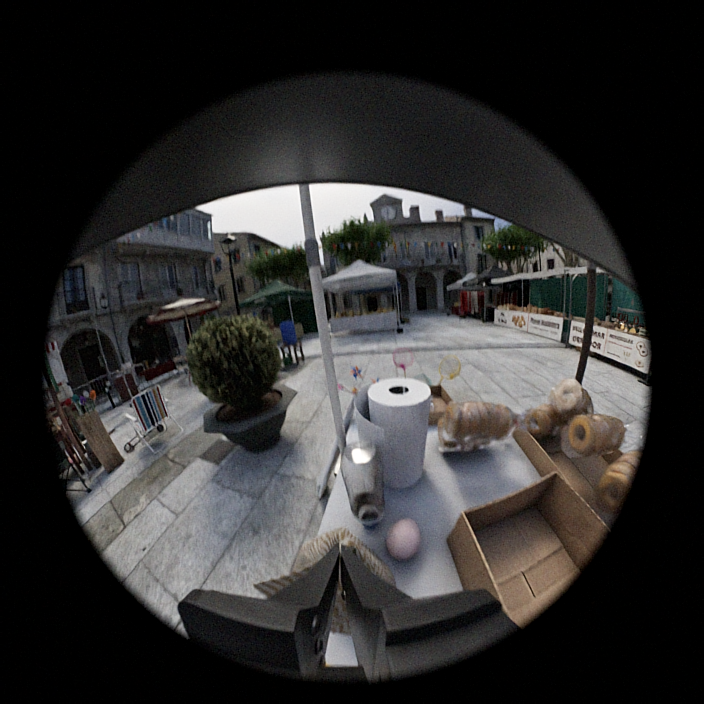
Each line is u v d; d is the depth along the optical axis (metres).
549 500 0.193
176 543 0.686
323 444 1.685
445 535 0.252
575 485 0.210
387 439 0.339
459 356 3.618
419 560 0.222
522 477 0.303
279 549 0.783
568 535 0.127
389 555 0.242
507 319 6.144
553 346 3.380
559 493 0.175
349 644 0.109
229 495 1.144
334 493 0.391
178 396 3.570
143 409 1.522
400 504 0.339
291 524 0.944
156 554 0.560
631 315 1.547
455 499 0.317
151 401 1.639
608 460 0.193
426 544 0.246
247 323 1.293
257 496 1.151
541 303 5.621
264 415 1.399
